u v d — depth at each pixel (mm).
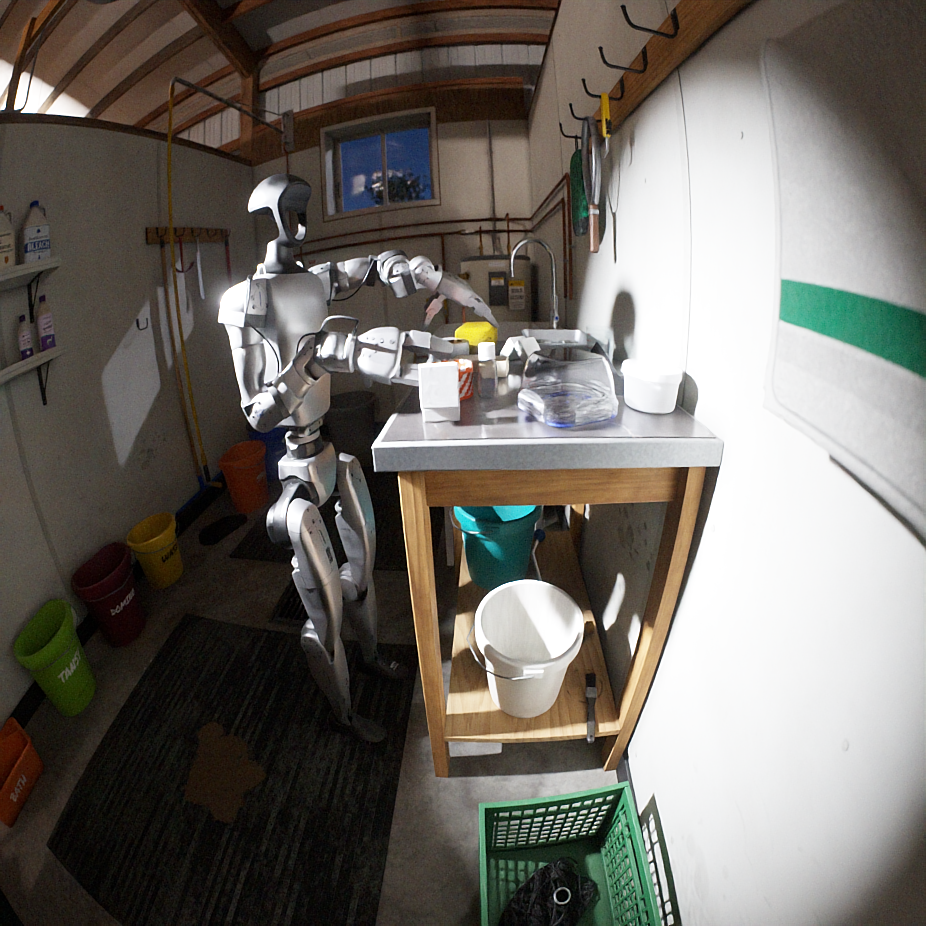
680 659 648
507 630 1044
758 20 202
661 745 671
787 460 368
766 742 339
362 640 1234
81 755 770
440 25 2331
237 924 516
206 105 2457
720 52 313
